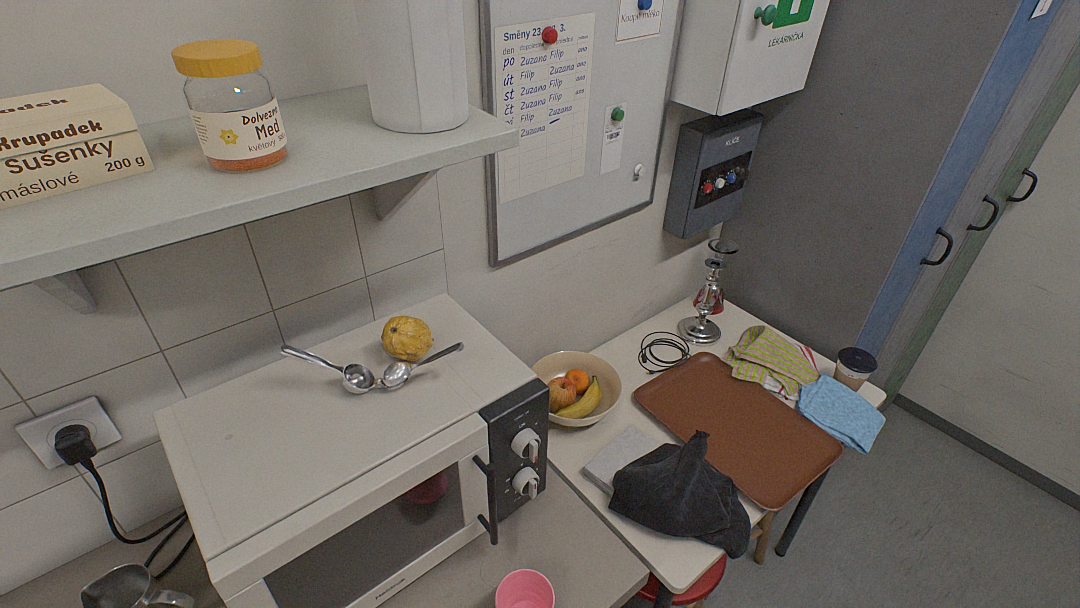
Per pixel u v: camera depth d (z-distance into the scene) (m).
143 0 0.610
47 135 0.493
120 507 0.875
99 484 0.796
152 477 0.884
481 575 0.860
